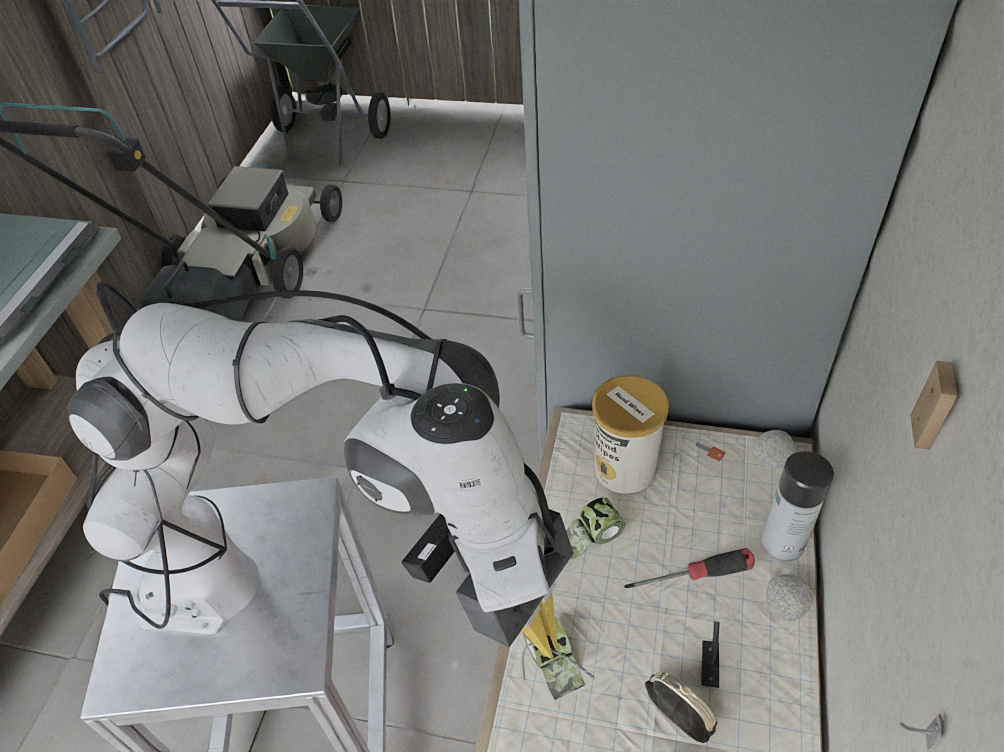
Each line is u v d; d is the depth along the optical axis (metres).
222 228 3.180
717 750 1.121
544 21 1.037
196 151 3.351
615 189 1.198
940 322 0.878
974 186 0.828
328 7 3.603
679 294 1.318
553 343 1.464
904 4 0.934
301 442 2.680
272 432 2.715
